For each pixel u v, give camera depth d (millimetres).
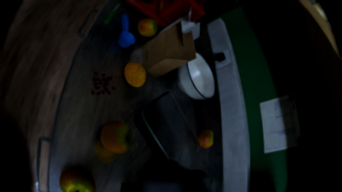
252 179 469
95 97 352
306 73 446
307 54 455
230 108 605
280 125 476
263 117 541
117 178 321
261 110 558
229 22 848
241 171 467
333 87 290
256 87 610
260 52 643
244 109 588
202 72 684
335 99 285
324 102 354
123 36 464
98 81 370
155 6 622
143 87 482
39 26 904
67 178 194
